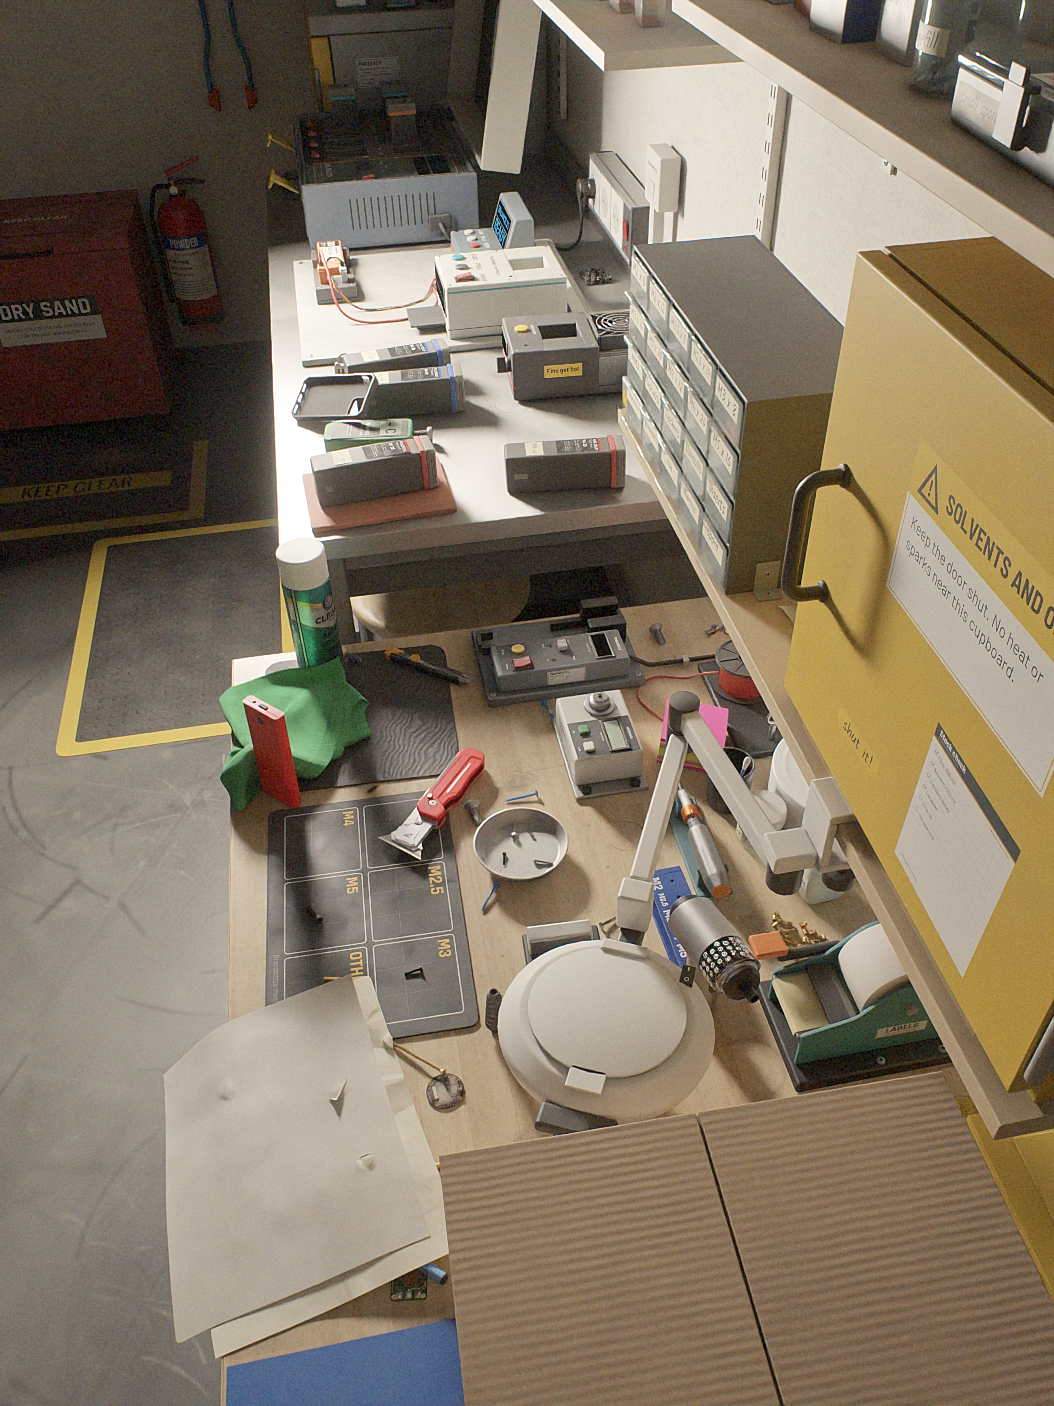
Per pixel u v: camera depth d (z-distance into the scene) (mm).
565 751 1373
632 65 1225
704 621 1587
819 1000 1049
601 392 1799
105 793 2418
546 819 1286
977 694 653
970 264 701
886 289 693
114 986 2050
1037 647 587
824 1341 668
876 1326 674
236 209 3683
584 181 2178
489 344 1942
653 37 1261
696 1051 865
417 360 1805
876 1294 688
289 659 1541
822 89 815
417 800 1333
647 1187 740
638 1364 661
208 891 2211
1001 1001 676
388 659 1531
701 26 1037
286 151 3598
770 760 1377
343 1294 918
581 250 2289
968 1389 648
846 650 829
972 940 701
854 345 746
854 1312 680
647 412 1289
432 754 1393
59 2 3232
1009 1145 892
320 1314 911
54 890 2221
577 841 1284
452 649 1551
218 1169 1004
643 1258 706
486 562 1670
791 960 1158
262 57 3416
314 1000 1121
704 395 1076
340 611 1617
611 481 1580
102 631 2838
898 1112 776
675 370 1138
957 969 727
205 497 3324
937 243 729
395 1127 1018
